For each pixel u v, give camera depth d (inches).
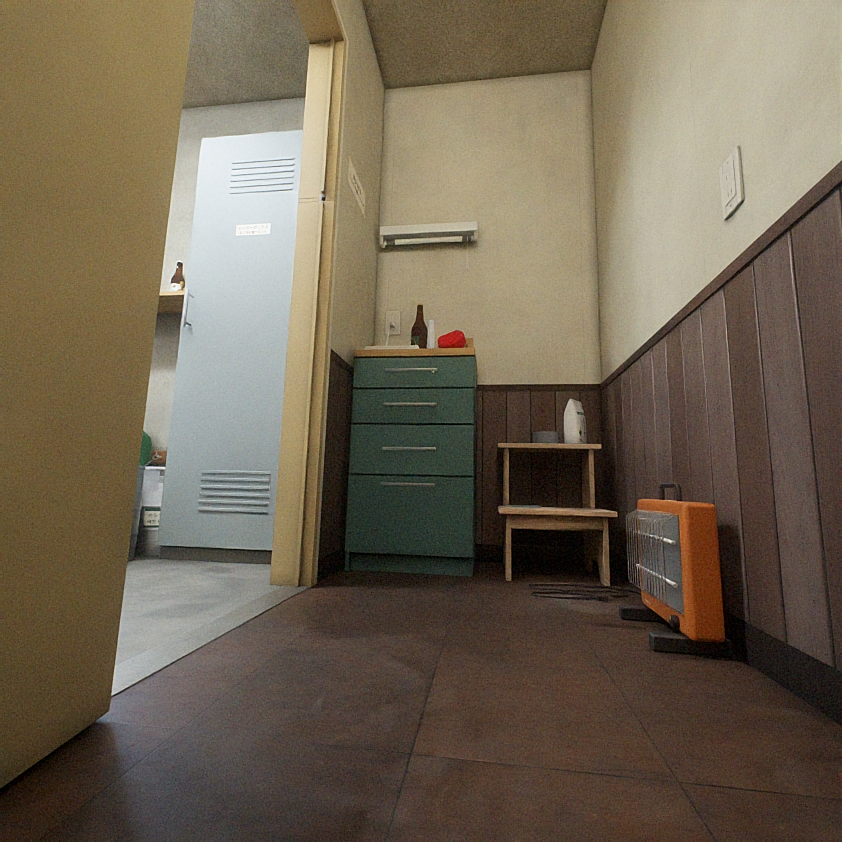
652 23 54.69
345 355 68.78
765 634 31.76
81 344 21.38
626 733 23.62
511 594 53.88
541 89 89.26
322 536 59.57
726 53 37.50
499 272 84.63
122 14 23.60
